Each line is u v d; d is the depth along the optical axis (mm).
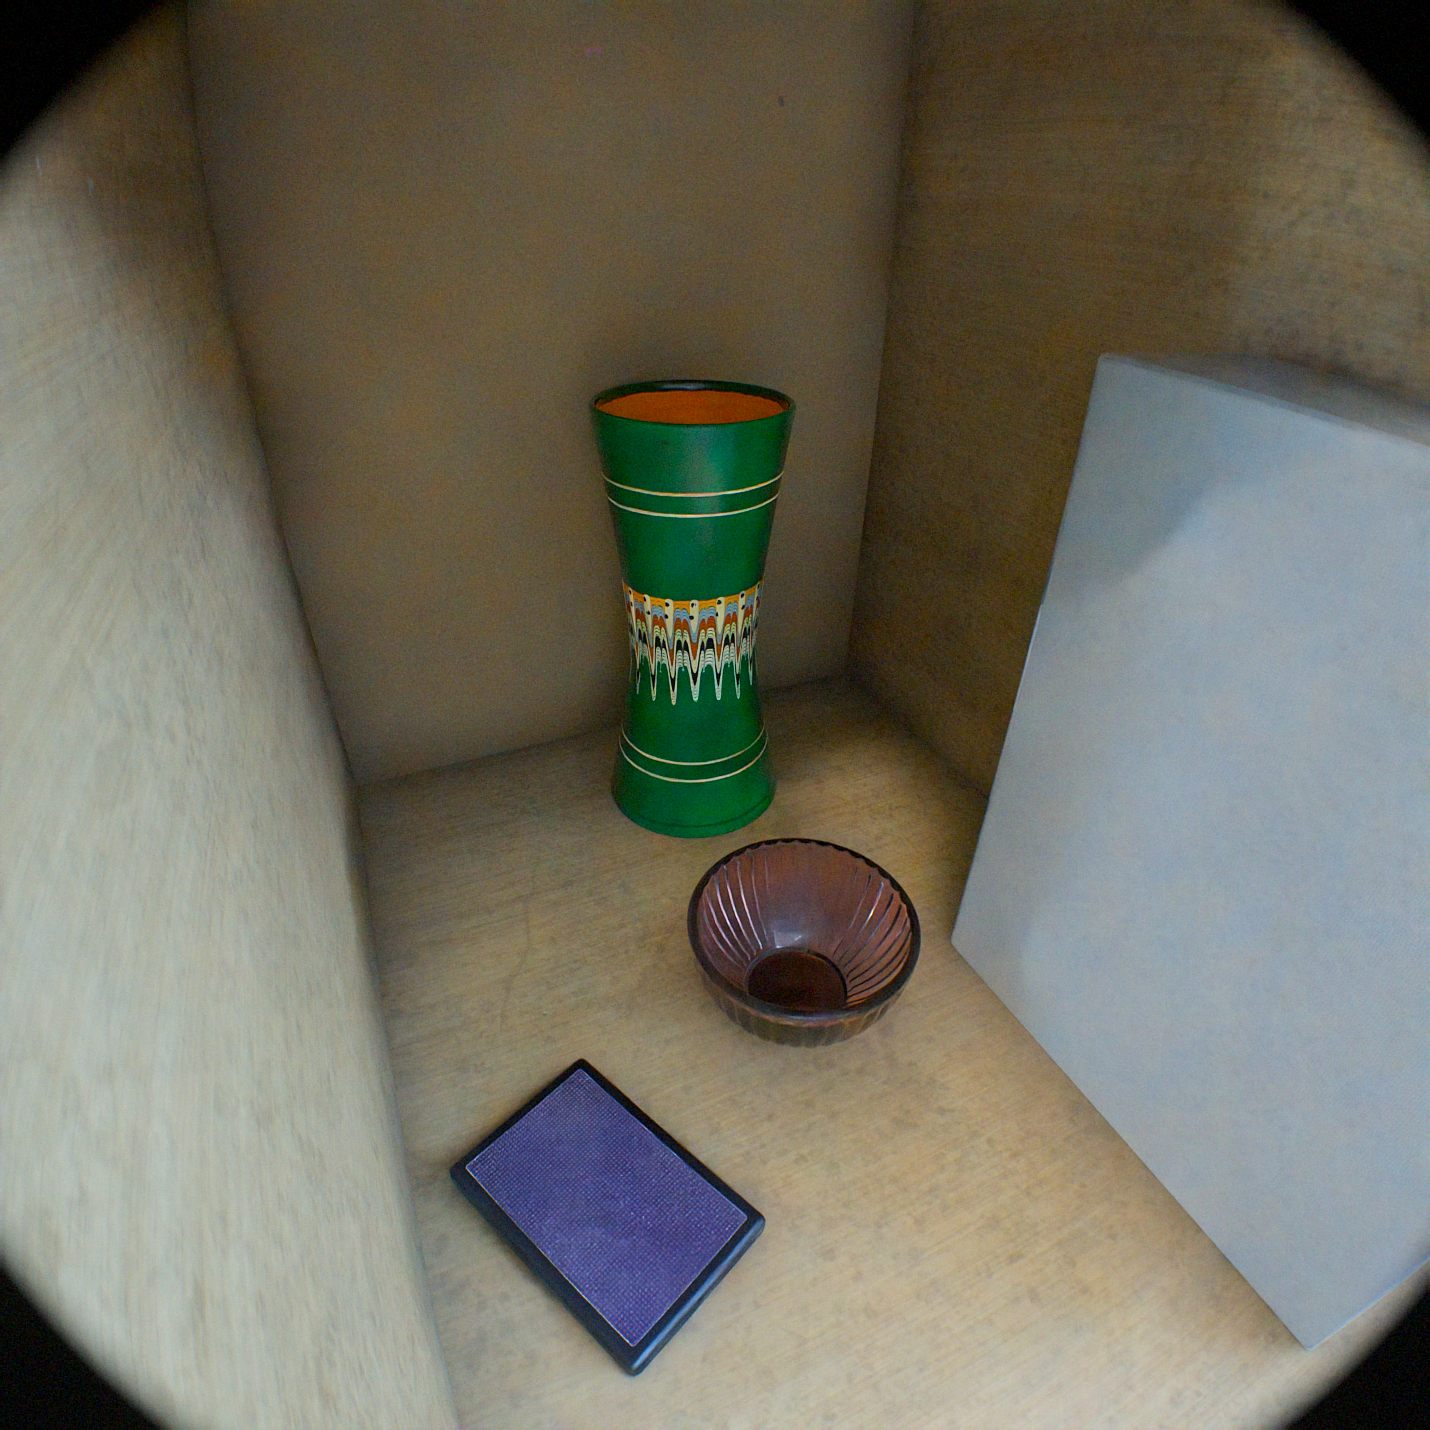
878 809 517
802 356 502
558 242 409
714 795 481
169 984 124
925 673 560
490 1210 294
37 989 82
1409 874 200
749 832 496
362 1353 164
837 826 502
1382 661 197
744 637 447
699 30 378
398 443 428
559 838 488
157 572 171
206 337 283
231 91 311
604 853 478
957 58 394
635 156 401
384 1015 379
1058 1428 238
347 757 506
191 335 254
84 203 146
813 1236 299
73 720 111
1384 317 248
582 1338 266
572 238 410
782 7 386
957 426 474
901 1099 349
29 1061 76
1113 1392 247
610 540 513
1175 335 329
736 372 489
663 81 385
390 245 376
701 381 440
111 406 155
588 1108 330
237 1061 148
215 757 190
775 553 572
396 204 367
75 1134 81
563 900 446
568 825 498
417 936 422
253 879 199
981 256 421
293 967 218
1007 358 424
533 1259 280
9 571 97
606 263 424
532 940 422
